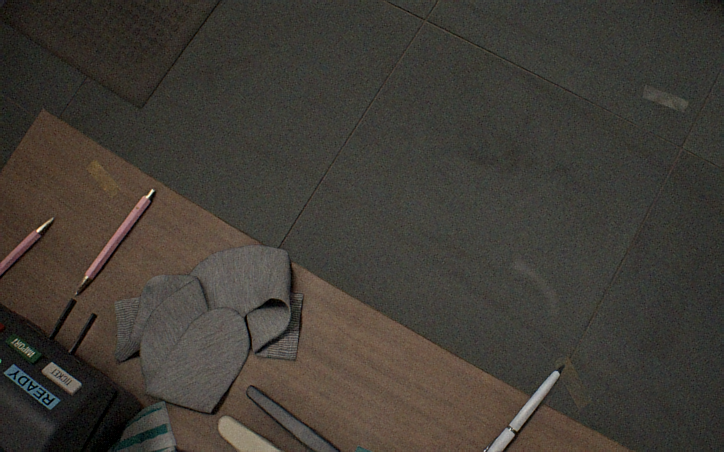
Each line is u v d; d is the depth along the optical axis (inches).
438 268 70.88
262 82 76.33
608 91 75.42
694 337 68.73
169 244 39.62
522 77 75.96
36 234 39.49
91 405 32.73
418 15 78.05
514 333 69.13
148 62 77.02
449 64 76.48
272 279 37.72
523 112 74.95
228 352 37.85
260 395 36.43
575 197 72.52
